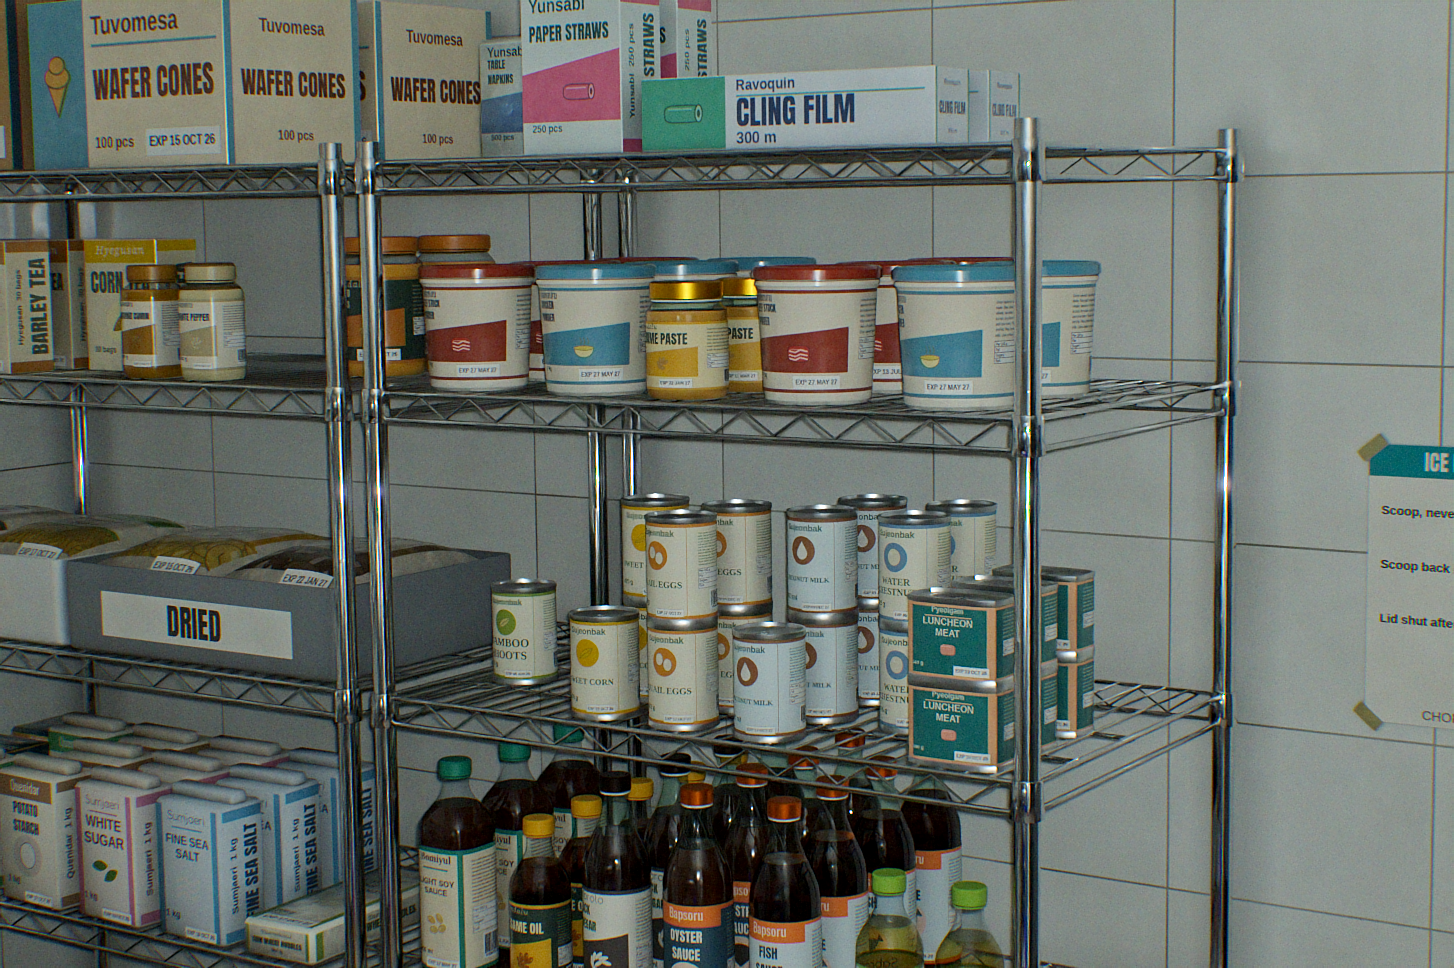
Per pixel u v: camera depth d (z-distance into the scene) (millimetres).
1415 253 2471
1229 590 2581
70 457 3650
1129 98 2631
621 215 2977
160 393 3535
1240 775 2639
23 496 3579
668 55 2484
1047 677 2323
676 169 2978
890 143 2237
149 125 2779
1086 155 2501
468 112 3046
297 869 2949
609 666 2496
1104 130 2651
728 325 2490
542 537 3158
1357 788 2565
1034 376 2160
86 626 2939
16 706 3588
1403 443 2498
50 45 2865
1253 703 2621
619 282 2467
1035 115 2696
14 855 3054
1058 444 2226
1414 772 2528
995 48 2715
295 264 3357
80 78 2840
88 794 2962
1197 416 2498
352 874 2698
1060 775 2763
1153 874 2710
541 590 2691
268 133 2760
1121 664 2706
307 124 2810
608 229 3046
